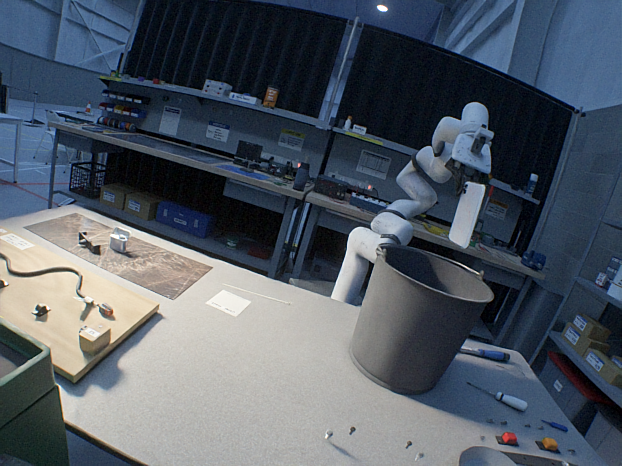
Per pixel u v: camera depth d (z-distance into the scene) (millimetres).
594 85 2688
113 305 639
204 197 3233
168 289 820
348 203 2327
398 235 1096
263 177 2331
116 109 2798
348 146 2742
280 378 637
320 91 2865
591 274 2156
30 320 486
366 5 16433
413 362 653
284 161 2804
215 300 848
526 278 2208
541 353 2476
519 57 4182
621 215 1976
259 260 2621
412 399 672
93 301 610
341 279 1189
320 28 2711
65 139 2404
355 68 2722
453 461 503
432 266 867
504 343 2380
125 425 406
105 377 477
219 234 2908
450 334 629
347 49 2699
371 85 2737
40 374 242
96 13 16705
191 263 1005
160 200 2807
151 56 2977
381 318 682
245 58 2867
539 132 2596
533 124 2634
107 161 3253
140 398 468
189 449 411
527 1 3937
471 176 743
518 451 546
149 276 847
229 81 2909
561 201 2845
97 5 16480
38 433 251
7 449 223
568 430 636
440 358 653
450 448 537
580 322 1720
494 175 2757
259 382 608
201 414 486
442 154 996
